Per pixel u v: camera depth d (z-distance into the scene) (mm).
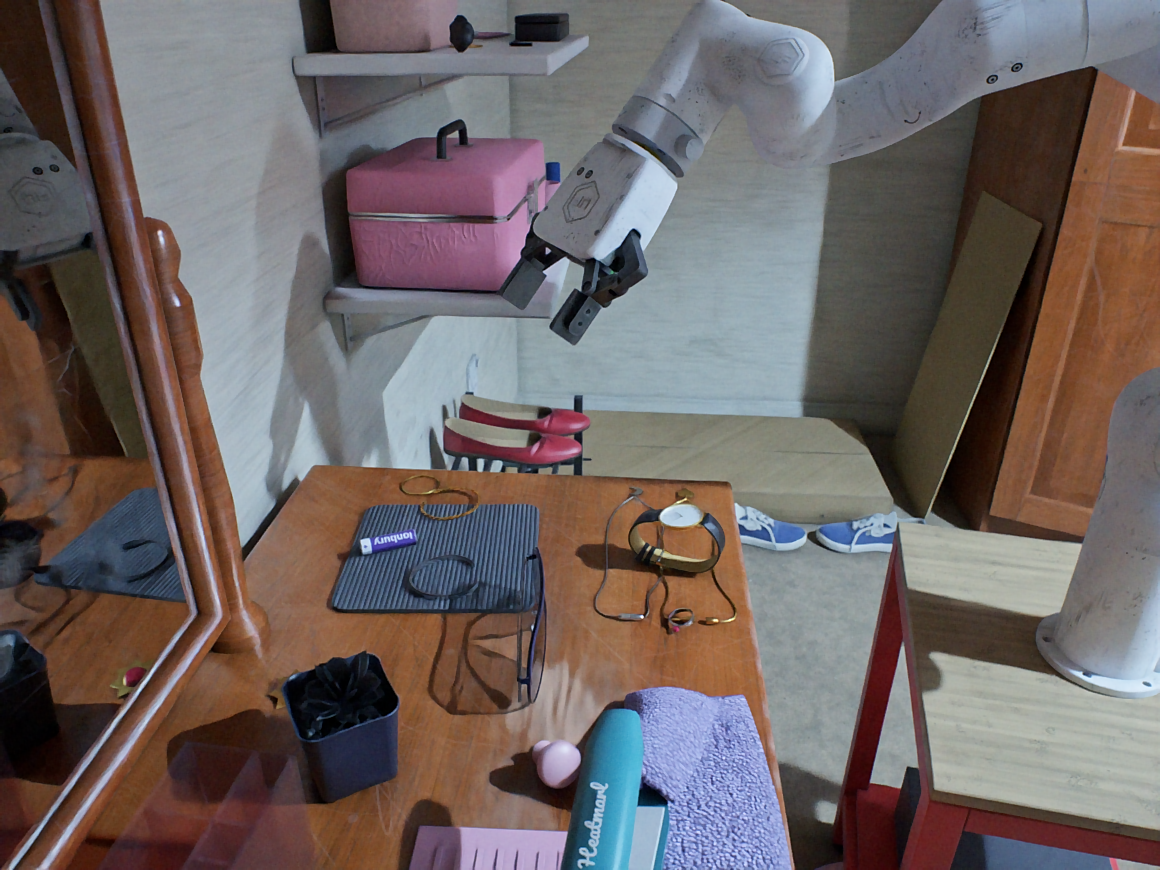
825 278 2470
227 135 750
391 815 524
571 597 718
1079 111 1692
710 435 2455
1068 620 853
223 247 752
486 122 1988
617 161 711
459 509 834
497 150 1081
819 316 2523
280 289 877
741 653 656
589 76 2279
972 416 2200
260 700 611
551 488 878
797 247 2437
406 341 1368
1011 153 2009
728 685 625
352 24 885
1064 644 860
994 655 876
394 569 747
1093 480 1936
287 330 898
